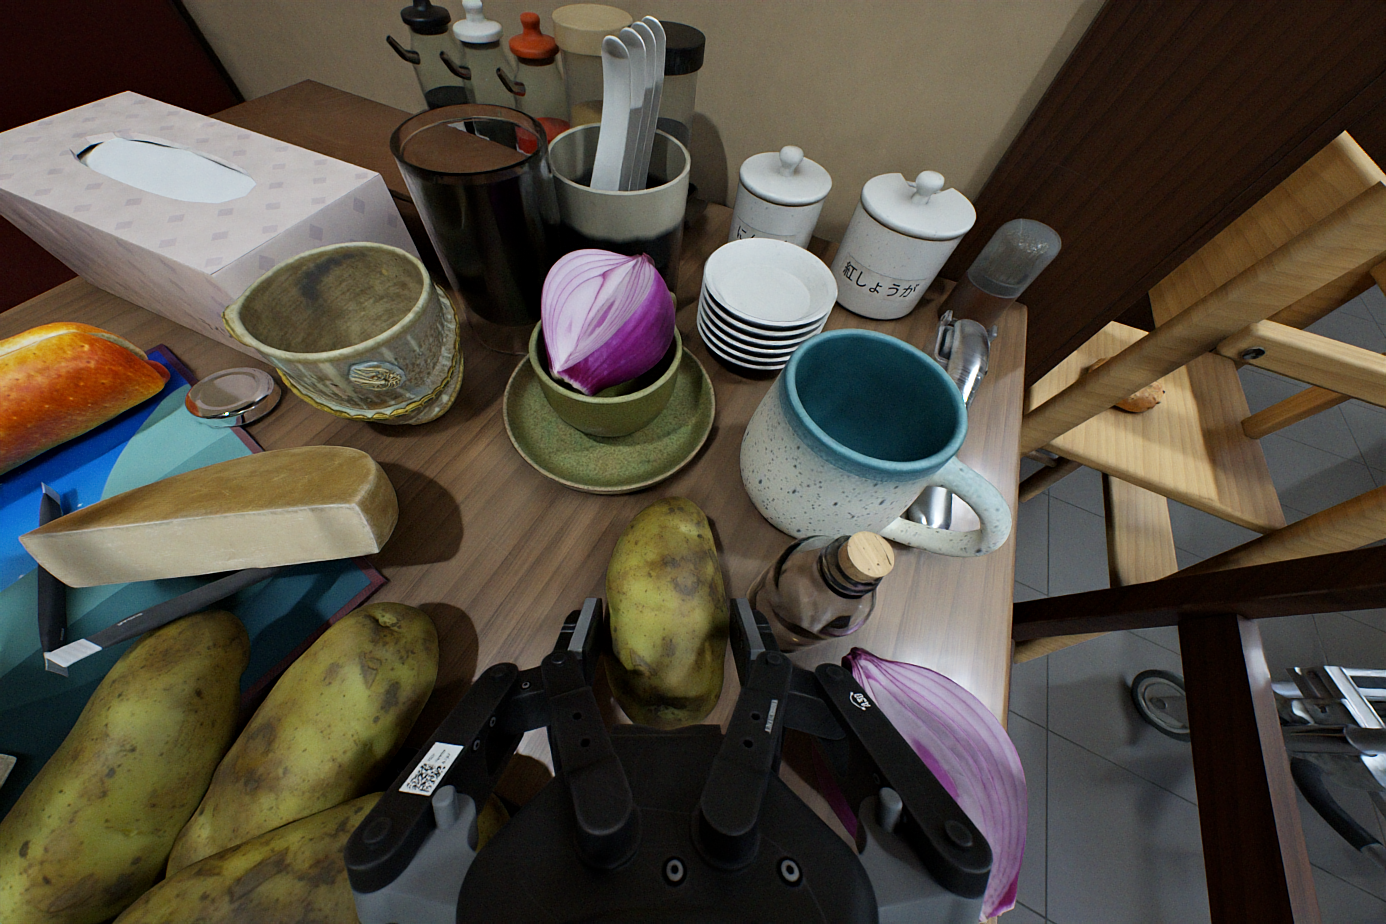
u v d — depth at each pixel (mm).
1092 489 1134
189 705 142
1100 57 254
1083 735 832
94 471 235
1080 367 620
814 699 130
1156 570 695
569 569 225
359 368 199
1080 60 258
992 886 134
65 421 222
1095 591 440
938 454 164
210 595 164
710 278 270
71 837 123
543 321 205
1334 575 295
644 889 79
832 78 325
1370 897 729
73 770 126
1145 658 915
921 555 240
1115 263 322
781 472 191
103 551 172
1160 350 405
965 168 329
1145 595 396
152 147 272
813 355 202
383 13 450
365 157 308
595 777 92
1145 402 559
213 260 210
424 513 237
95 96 528
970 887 82
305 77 567
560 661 137
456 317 243
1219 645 341
